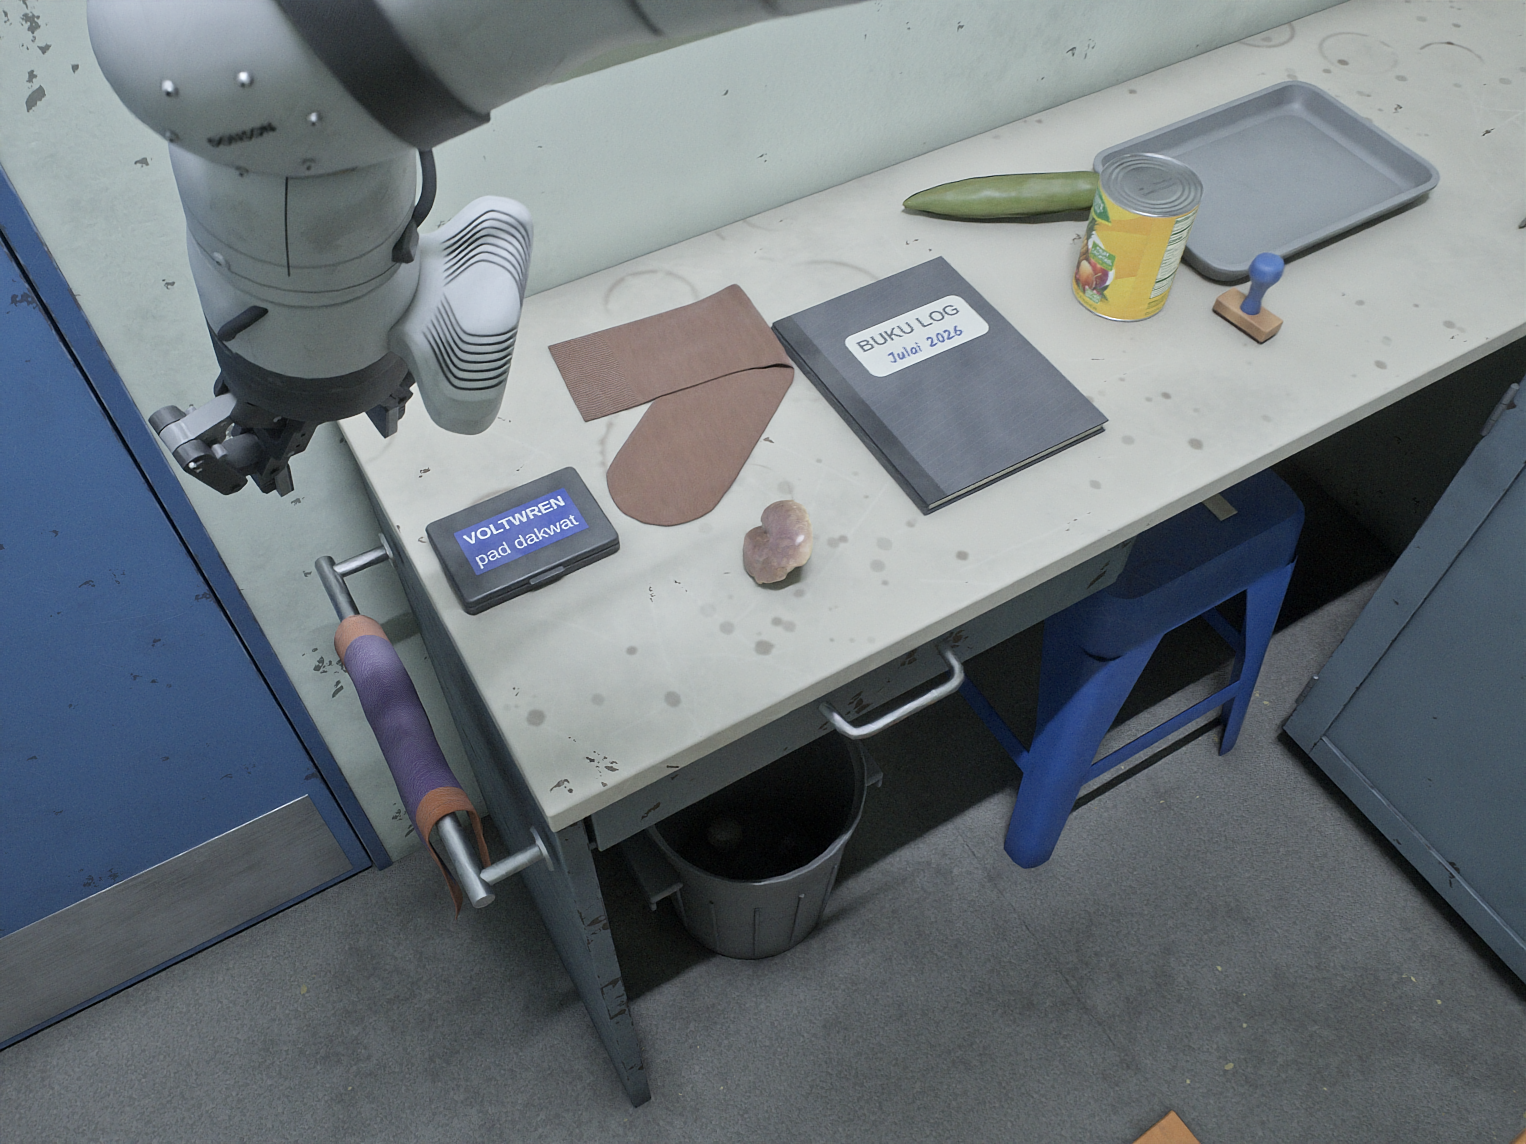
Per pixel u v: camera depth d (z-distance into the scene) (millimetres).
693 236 1040
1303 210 1068
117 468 909
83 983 1348
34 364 818
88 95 717
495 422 909
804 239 1039
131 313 827
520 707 767
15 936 1230
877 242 1038
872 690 885
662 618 808
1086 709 1292
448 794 874
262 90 269
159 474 924
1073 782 1396
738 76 948
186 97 270
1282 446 911
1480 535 1190
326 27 258
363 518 1072
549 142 902
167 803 1209
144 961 1380
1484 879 1371
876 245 1036
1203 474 890
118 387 856
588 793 733
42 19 678
